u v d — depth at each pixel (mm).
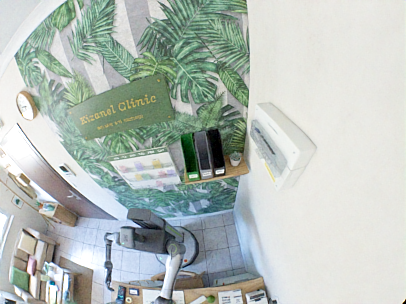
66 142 776
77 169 996
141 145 891
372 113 112
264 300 480
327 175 257
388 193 76
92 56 463
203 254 1462
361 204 139
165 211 1696
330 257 190
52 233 1542
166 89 645
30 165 861
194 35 491
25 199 1277
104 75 546
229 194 1511
